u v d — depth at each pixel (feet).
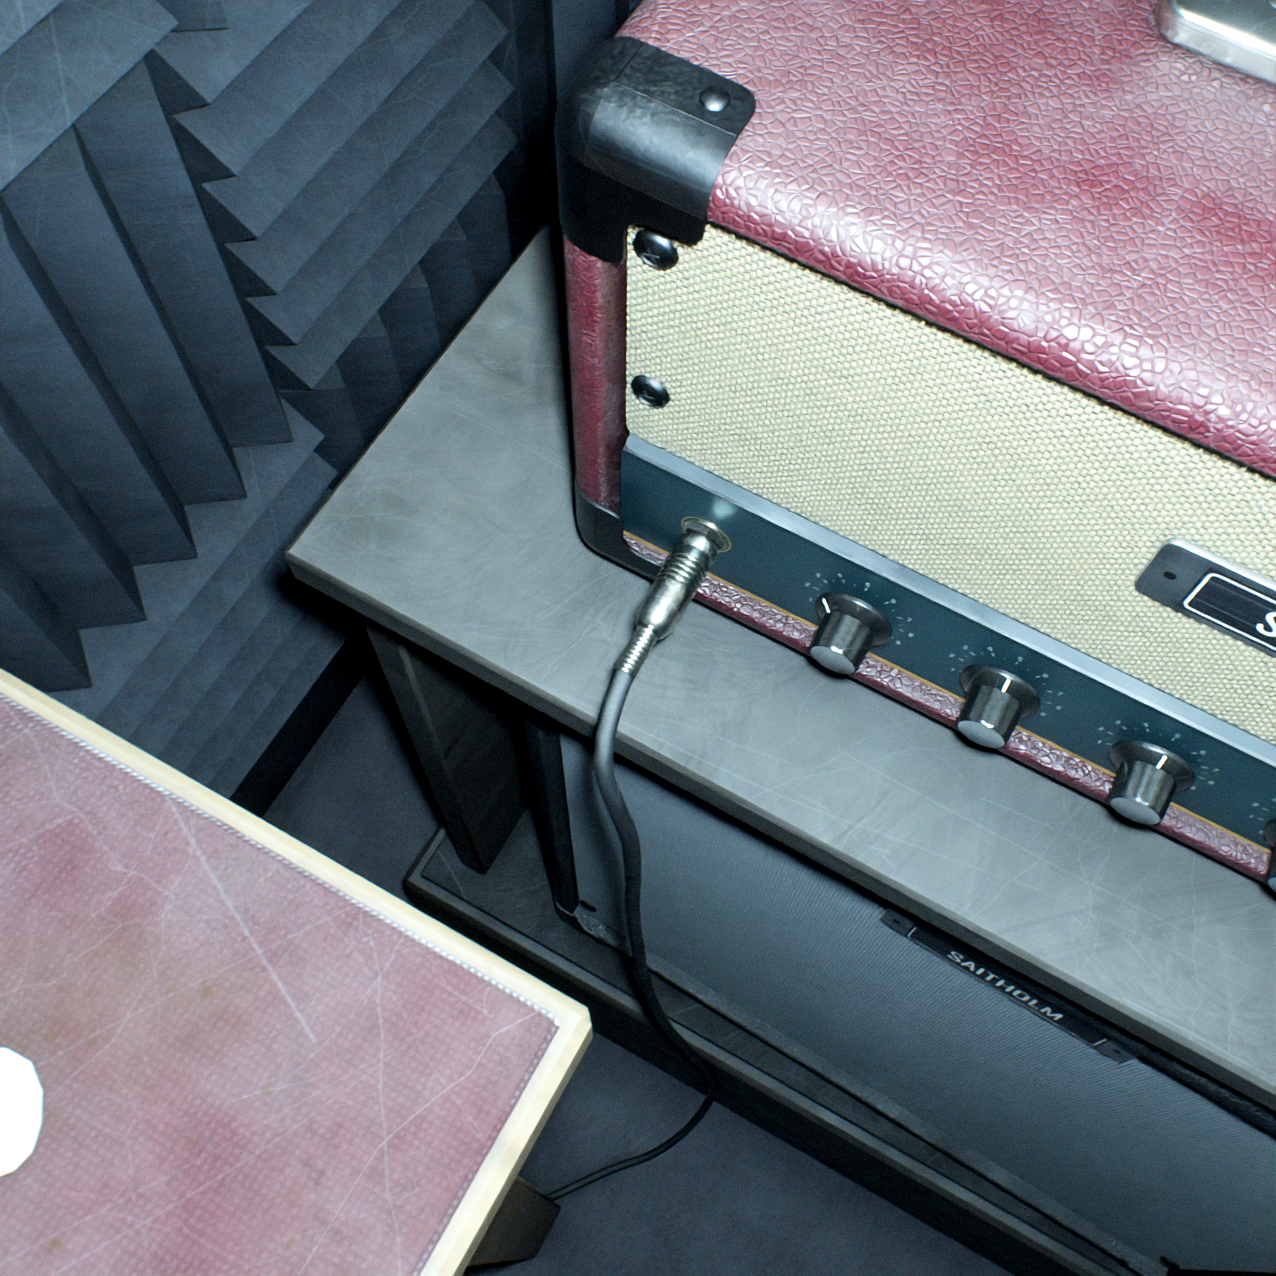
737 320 1.120
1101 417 1.005
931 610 1.340
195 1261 1.029
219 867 1.161
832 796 1.525
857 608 1.369
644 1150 3.493
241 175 2.362
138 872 1.154
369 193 2.767
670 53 0.986
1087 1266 2.877
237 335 2.489
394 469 1.666
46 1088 1.074
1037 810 1.537
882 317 1.030
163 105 2.168
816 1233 3.440
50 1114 1.066
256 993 1.118
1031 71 1.013
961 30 1.026
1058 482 1.093
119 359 2.297
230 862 1.164
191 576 2.743
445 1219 1.058
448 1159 1.075
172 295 2.361
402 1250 1.044
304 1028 1.109
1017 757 1.466
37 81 1.822
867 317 1.038
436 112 2.737
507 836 3.142
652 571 1.510
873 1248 3.435
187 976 1.120
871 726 1.566
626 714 1.549
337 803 3.829
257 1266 1.031
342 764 3.880
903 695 1.477
